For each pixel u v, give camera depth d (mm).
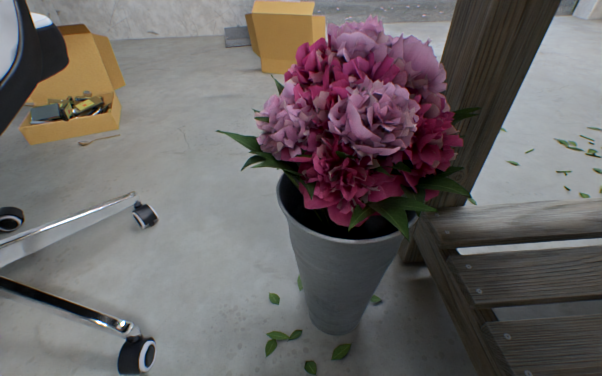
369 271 395
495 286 454
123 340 586
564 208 576
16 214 805
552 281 458
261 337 584
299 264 459
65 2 2188
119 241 779
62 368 550
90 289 674
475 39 394
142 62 1911
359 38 286
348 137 266
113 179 982
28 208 884
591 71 1606
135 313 628
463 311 463
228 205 873
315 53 304
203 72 1741
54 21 2199
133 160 1064
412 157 291
